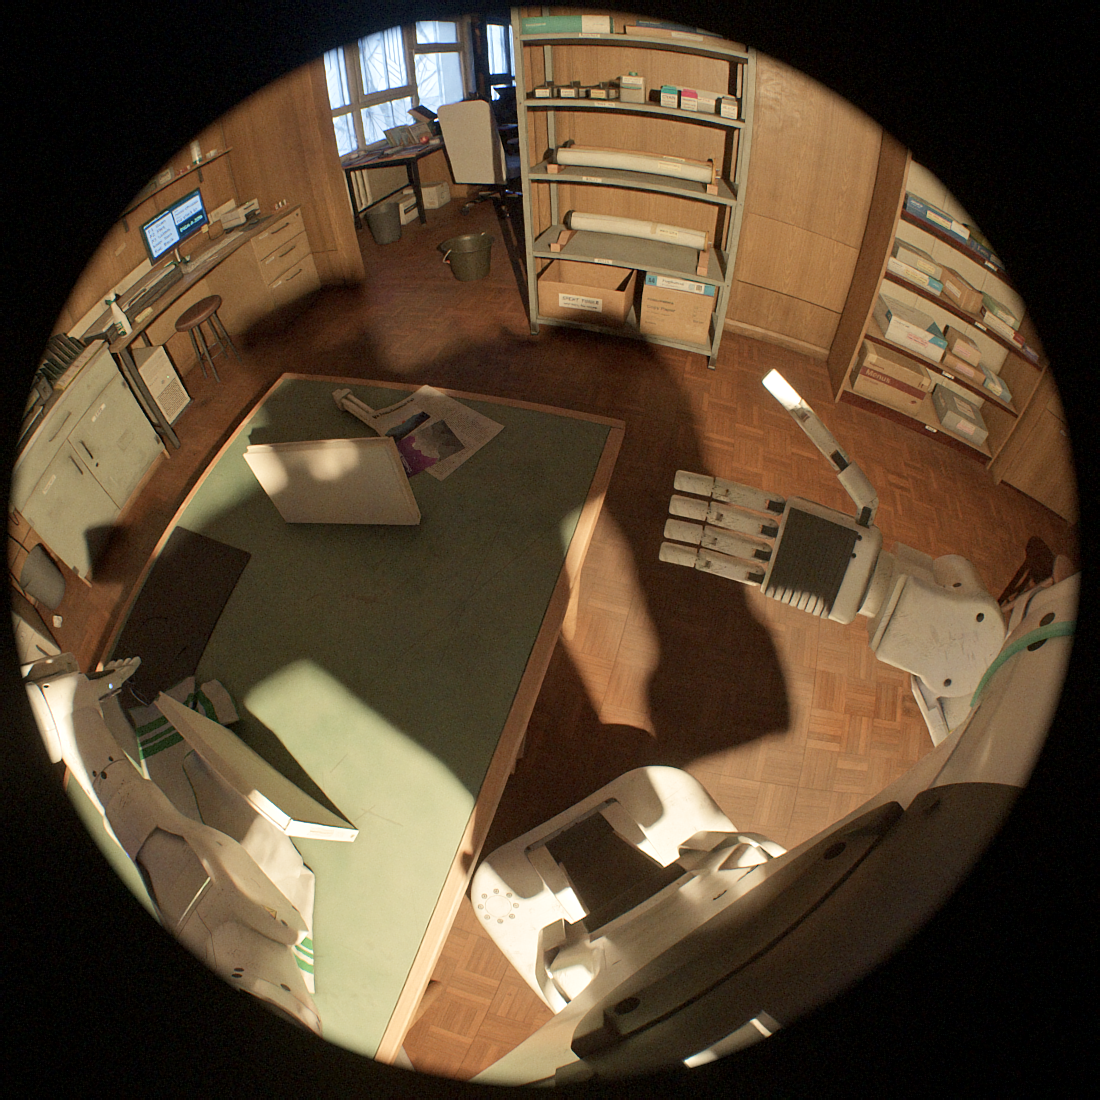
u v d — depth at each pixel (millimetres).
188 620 643
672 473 1757
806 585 335
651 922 225
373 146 3283
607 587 1519
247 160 1884
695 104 1143
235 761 407
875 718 1214
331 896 436
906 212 1073
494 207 3512
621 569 1552
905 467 1770
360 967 381
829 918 65
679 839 789
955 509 1637
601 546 1600
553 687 1355
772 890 100
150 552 1666
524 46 1216
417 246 3073
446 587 669
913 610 254
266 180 2043
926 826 68
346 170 2918
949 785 73
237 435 879
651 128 1500
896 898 54
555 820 830
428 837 489
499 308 2431
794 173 1428
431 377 2117
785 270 1878
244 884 250
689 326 1985
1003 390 1441
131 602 665
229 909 217
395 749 549
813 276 1833
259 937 211
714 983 68
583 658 1399
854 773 1131
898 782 117
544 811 1164
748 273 1980
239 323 2532
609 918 378
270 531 735
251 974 157
